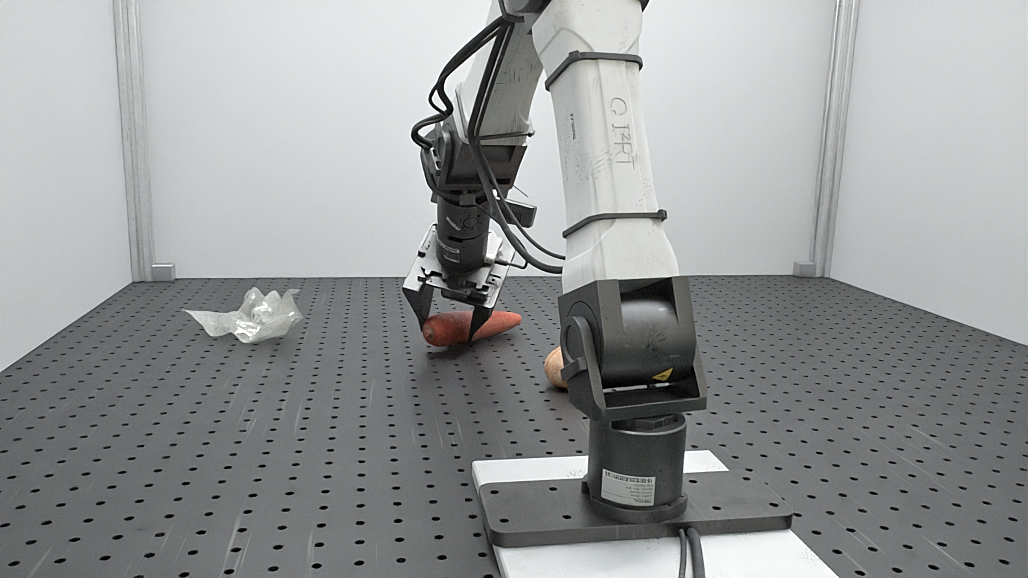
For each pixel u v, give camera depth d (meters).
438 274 0.896
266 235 1.334
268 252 1.340
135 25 1.211
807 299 1.299
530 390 0.818
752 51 1.414
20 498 0.561
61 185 0.994
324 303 1.175
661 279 0.528
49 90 0.960
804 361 0.949
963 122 1.157
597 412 0.493
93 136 1.111
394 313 1.127
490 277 0.920
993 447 0.703
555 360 0.816
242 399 0.769
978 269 1.131
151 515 0.542
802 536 0.539
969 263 1.147
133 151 1.251
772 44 1.418
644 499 0.504
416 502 0.571
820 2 1.418
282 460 0.635
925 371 0.923
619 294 0.503
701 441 0.698
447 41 1.322
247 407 0.748
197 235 1.315
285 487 0.589
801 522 0.558
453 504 0.570
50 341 0.943
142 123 1.242
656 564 0.476
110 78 1.186
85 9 1.084
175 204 1.299
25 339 0.887
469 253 0.872
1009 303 1.076
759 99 1.434
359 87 1.312
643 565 0.474
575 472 0.599
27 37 0.899
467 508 0.565
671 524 0.506
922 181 1.244
